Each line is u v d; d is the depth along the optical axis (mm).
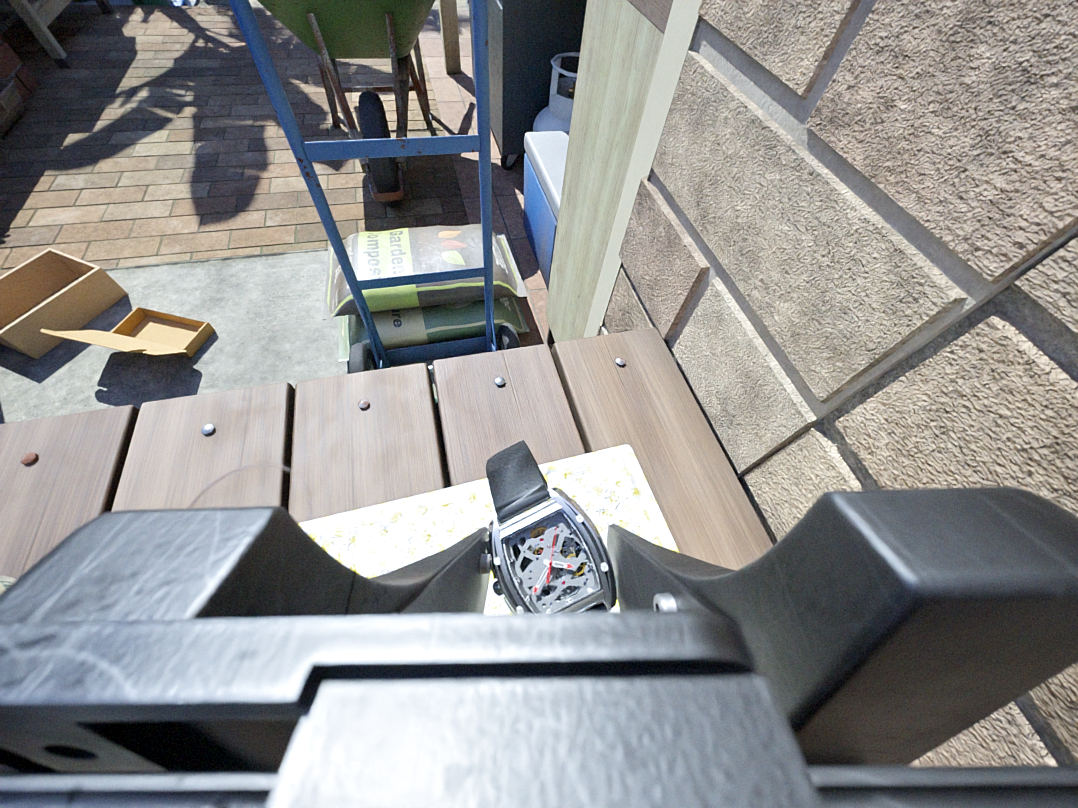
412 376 301
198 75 2142
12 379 1133
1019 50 121
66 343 1208
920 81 145
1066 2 111
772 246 219
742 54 220
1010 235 130
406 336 1209
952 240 144
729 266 253
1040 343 131
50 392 1121
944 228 146
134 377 1165
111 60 2160
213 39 2387
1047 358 129
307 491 250
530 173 1393
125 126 1839
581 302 954
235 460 257
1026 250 127
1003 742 157
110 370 1171
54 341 1193
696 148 264
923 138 147
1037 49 118
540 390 303
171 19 2493
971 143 135
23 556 220
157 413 270
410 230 1279
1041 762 147
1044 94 118
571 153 854
